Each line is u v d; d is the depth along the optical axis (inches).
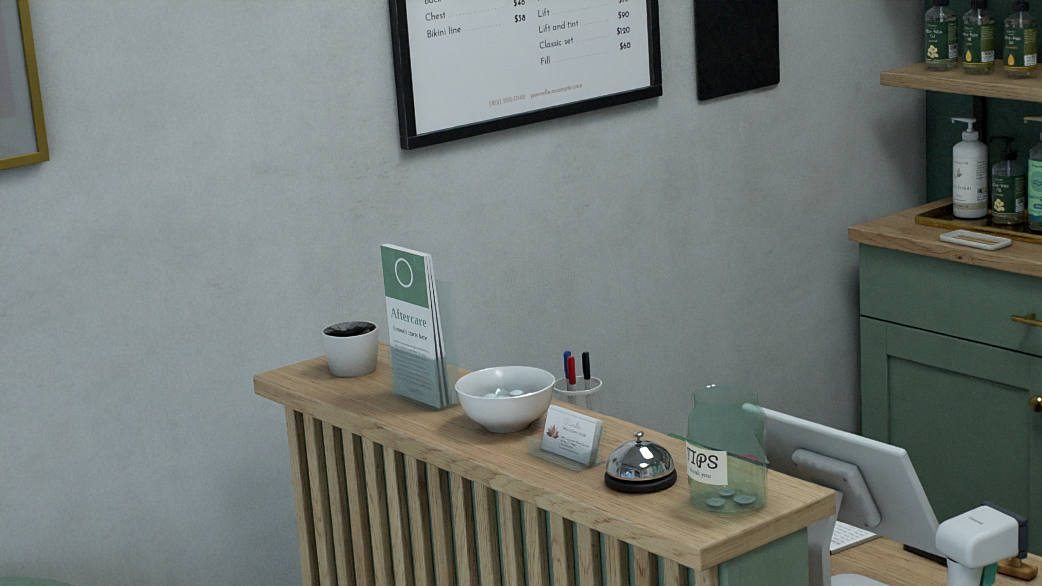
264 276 121.95
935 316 148.71
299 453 107.43
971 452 149.34
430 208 129.56
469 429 95.41
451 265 131.58
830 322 158.38
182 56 115.46
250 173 119.96
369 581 104.70
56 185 111.63
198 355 119.82
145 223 115.81
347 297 126.41
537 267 136.65
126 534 118.72
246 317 121.61
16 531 113.84
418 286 97.21
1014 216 149.00
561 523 88.87
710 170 146.22
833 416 160.73
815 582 90.67
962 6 156.11
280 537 126.29
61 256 112.62
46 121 110.53
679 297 146.45
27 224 110.88
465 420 96.78
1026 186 155.10
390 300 99.63
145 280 116.49
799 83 150.94
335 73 122.74
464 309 133.00
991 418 146.98
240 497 123.70
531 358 137.79
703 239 147.04
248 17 117.92
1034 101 140.46
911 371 152.39
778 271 153.18
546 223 136.48
